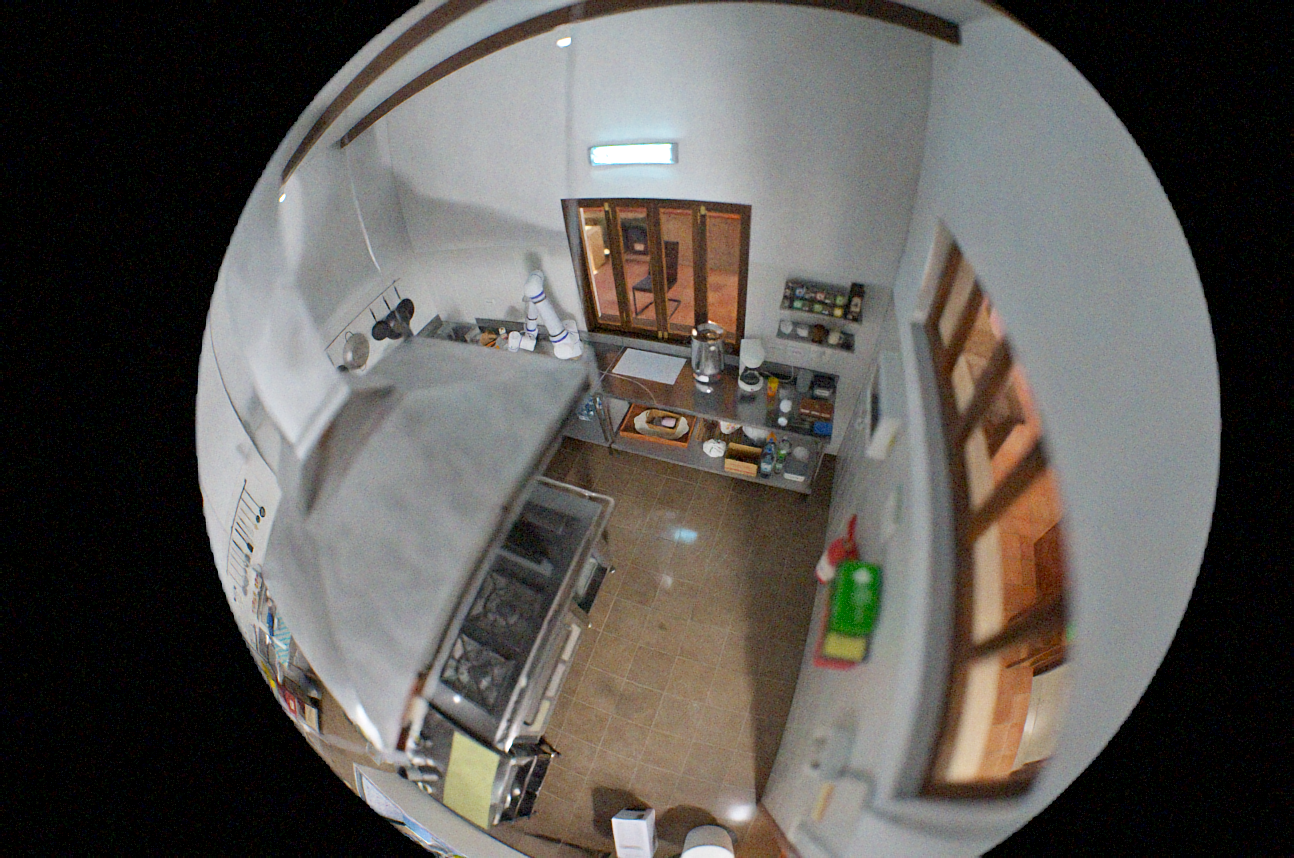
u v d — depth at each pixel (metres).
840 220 2.226
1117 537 0.319
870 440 2.001
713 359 2.994
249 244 0.300
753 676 2.510
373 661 0.746
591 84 1.853
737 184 2.241
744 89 1.745
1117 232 0.314
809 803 1.070
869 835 0.522
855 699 1.237
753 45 1.496
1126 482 0.327
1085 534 0.410
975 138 0.938
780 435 3.734
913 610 1.069
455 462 1.235
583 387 1.686
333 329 2.503
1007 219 0.801
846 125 1.755
